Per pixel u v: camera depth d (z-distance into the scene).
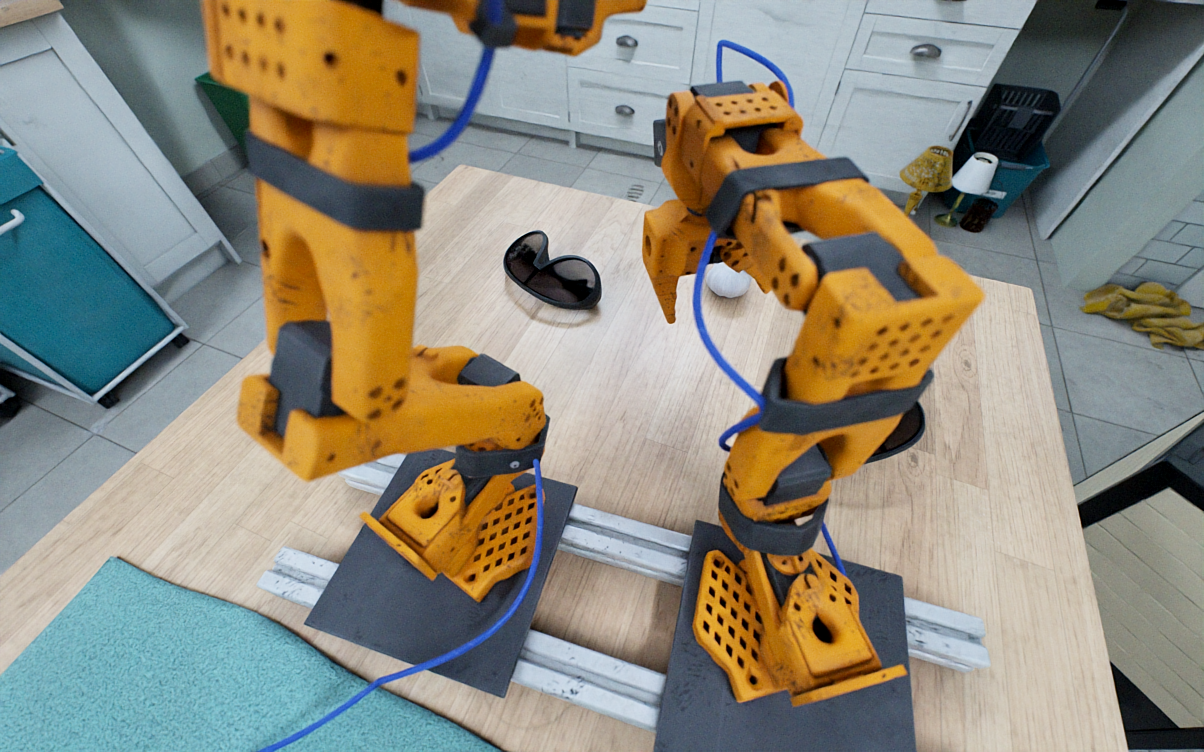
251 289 1.929
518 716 0.324
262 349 0.529
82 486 1.409
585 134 2.589
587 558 0.388
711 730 0.289
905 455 0.442
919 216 2.191
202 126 2.296
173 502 0.420
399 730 0.316
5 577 0.383
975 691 0.330
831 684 0.246
